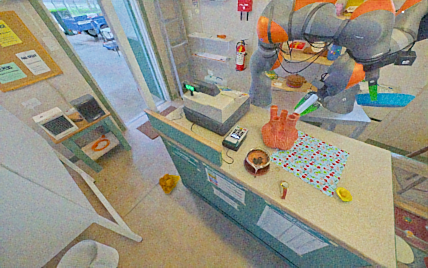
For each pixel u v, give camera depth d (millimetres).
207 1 2101
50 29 1435
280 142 818
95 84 1889
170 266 1240
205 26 2345
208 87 909
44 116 1333
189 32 2585
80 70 1716
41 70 1487
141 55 2537
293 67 1970
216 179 1004
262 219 956
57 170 928
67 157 1945
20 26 1300
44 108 1612
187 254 1289
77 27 5648
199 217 1485
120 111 2805
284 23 681
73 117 1692
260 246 1303
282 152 850
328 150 844
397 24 669
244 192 867
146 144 2196
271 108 803
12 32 1280
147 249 1327
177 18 2287
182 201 1602
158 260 1271
